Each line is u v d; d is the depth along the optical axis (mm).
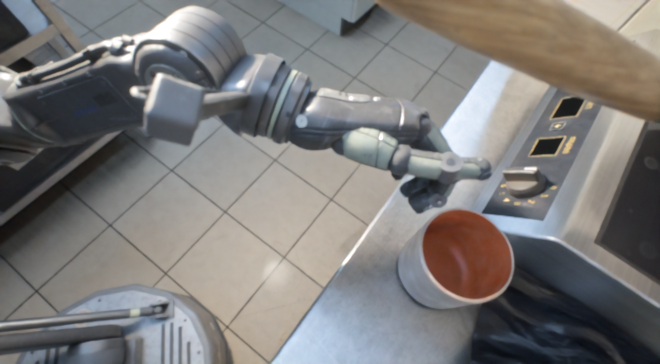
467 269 331
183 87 155
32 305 1085
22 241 1168
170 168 1325
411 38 1734
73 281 1124
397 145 229
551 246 257
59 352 820
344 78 1587
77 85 251
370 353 297
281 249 1218
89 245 1178
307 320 305
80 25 1614
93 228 1204
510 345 300
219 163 1350
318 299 314
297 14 1752
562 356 285
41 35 855
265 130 241
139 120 269
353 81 1583
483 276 301
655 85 156
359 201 1321
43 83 263
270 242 1226
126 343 804
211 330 934
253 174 1339
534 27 138
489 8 134
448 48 1722
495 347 296
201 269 1169
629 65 150
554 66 150
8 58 826
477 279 312
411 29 1764
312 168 1370
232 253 1200
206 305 1120
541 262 281
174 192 1284
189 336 854
